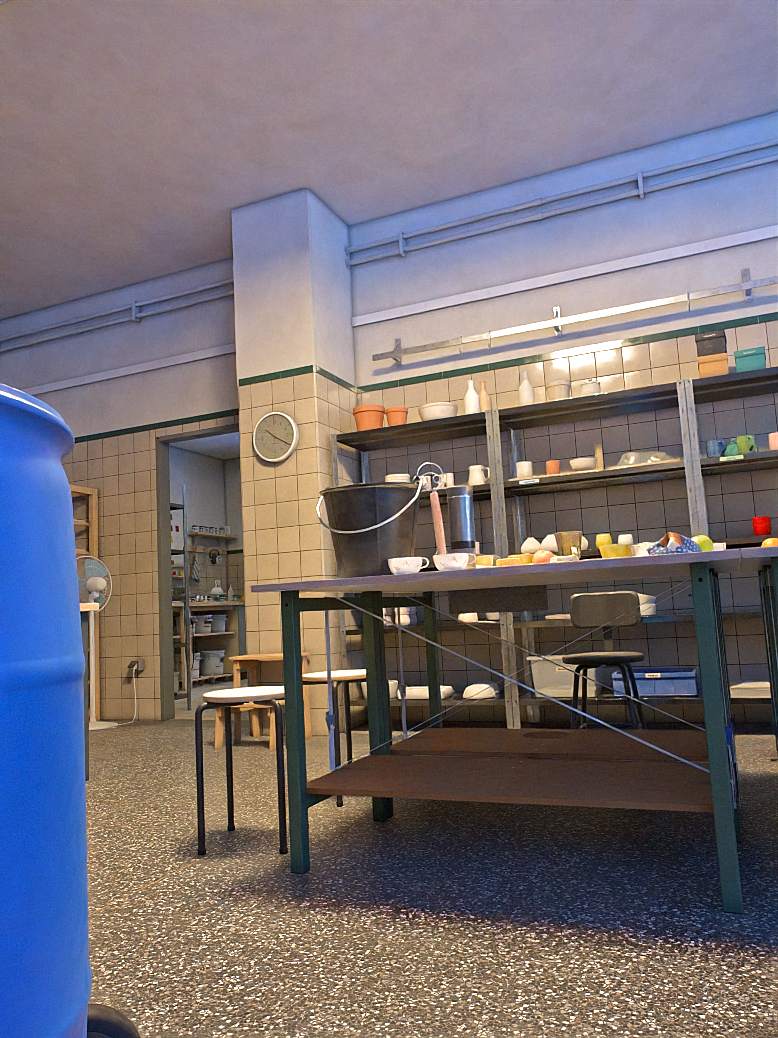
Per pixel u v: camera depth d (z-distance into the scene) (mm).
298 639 2203
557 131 4401
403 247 5113
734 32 3700
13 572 687
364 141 4397
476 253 4969
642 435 4473
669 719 4290
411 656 4917
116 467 5997
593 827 2401
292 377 4767
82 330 6180
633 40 3717
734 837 1708
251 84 3878
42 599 721
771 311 4258
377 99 4043
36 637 705
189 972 1556
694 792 1890
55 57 3623
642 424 4478
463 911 1793
